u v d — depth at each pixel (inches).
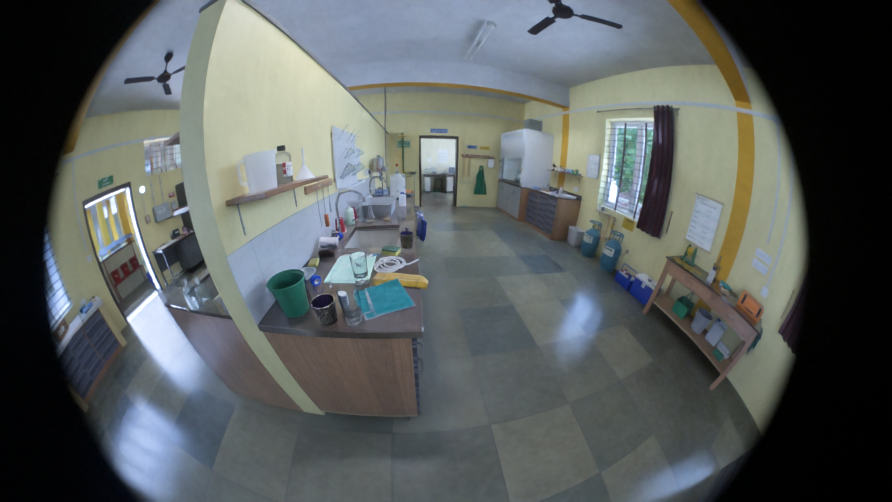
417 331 26.97
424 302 86.93
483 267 113.84
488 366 57.70
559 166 157.32
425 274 107.31
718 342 27.11
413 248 51.02
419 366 58.53
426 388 51.61
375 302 31.81
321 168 50.97
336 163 59.67
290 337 27.22
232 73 13.02
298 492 20.91
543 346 62.70
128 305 50.15
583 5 24.01
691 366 33.91
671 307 57.08
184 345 47.54
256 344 28.09
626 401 36.19
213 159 15.79
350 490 24.65
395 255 47.08
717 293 28.25
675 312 52.80
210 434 24.27
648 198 76.01
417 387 34.84
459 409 45.46
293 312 27.25
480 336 69.27
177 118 63.45
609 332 63.31
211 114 12.94
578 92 108.79
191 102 10.22
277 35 16.99
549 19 34.80
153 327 47.35
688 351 40.47
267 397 38.28
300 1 29.35
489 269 111.81
